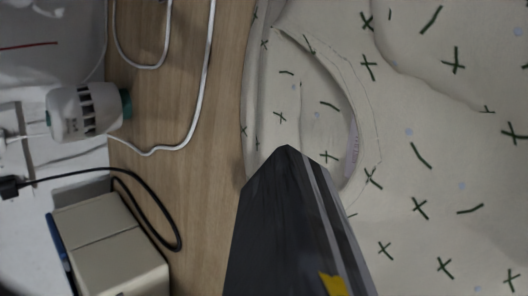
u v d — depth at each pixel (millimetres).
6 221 482
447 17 112
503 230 121
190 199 358
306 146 208
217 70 268
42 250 565
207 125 298
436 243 145
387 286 163
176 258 437
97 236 464
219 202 314
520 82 97
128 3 374
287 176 65
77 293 483
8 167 424
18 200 458
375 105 159
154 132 389
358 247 56
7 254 505
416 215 155
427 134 144
